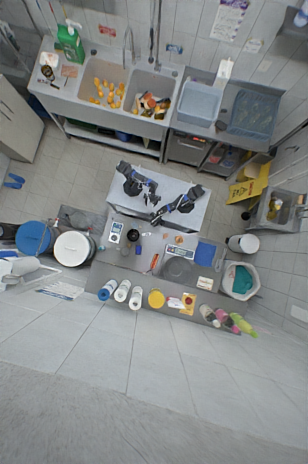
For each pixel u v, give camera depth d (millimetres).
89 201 2668
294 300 1603
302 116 2015
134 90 2068
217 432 468
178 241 1743
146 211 1902
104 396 476
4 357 507
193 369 681
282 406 627
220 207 2668
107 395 481
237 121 1815
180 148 2234
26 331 636
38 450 336
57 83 1858
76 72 1861
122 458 359
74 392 464
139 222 1780
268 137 1813
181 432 441
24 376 472
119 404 465
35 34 1930
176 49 1687
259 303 2018
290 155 2177
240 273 2000
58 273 1332
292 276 1687
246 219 2609
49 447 344
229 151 2336
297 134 2161
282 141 2194
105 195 2676
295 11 1234
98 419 416
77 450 352
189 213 1902
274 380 769
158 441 407
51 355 557
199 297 1179
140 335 820
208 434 456
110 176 2699
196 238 1770
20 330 633
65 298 987
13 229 2370
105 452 361
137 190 1910
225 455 419
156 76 1892
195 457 397
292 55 1514
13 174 2678
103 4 1519
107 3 1504
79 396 457
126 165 1477
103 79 2101
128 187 1838
